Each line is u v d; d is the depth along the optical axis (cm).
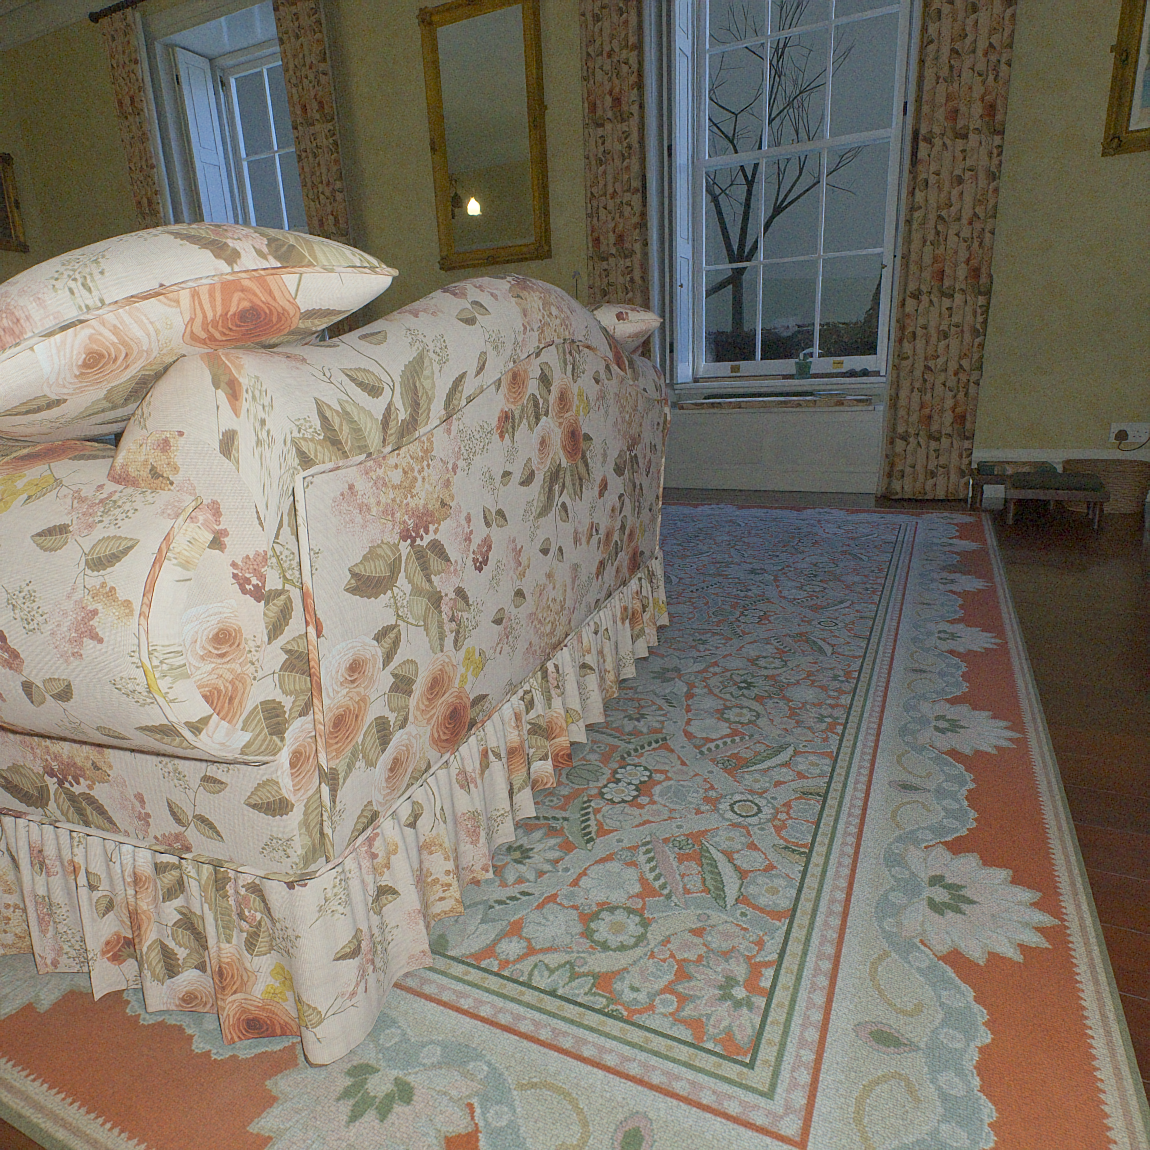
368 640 78.6
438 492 88.6
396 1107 73.9
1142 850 107.3
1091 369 343.4
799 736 143.2
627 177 393.6
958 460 363.2
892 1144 68.3
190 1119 73.7
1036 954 89.0
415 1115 73.0
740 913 97.8
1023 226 340.4
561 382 122.7
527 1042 80.4
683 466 441.6
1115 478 319.4
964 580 236.6
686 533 321.1
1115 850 107.5
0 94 598.3
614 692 159.4
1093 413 347.4
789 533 312.2
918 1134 69.1
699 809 121.2
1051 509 337.9
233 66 562.2
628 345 175.3
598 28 380.8
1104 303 334.9
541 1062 78.0
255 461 61.4
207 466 61.4
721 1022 81.8
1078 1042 77.5
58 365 56.8
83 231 612.3
